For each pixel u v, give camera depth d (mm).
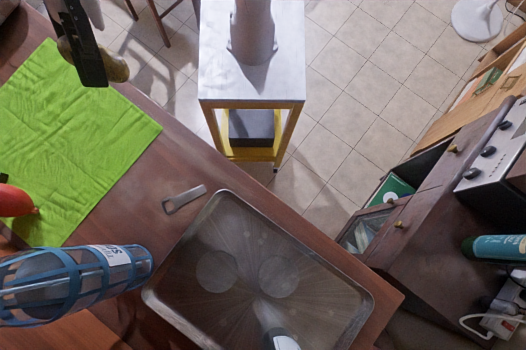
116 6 1456
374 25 1459
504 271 599
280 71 663
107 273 278
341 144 1368
